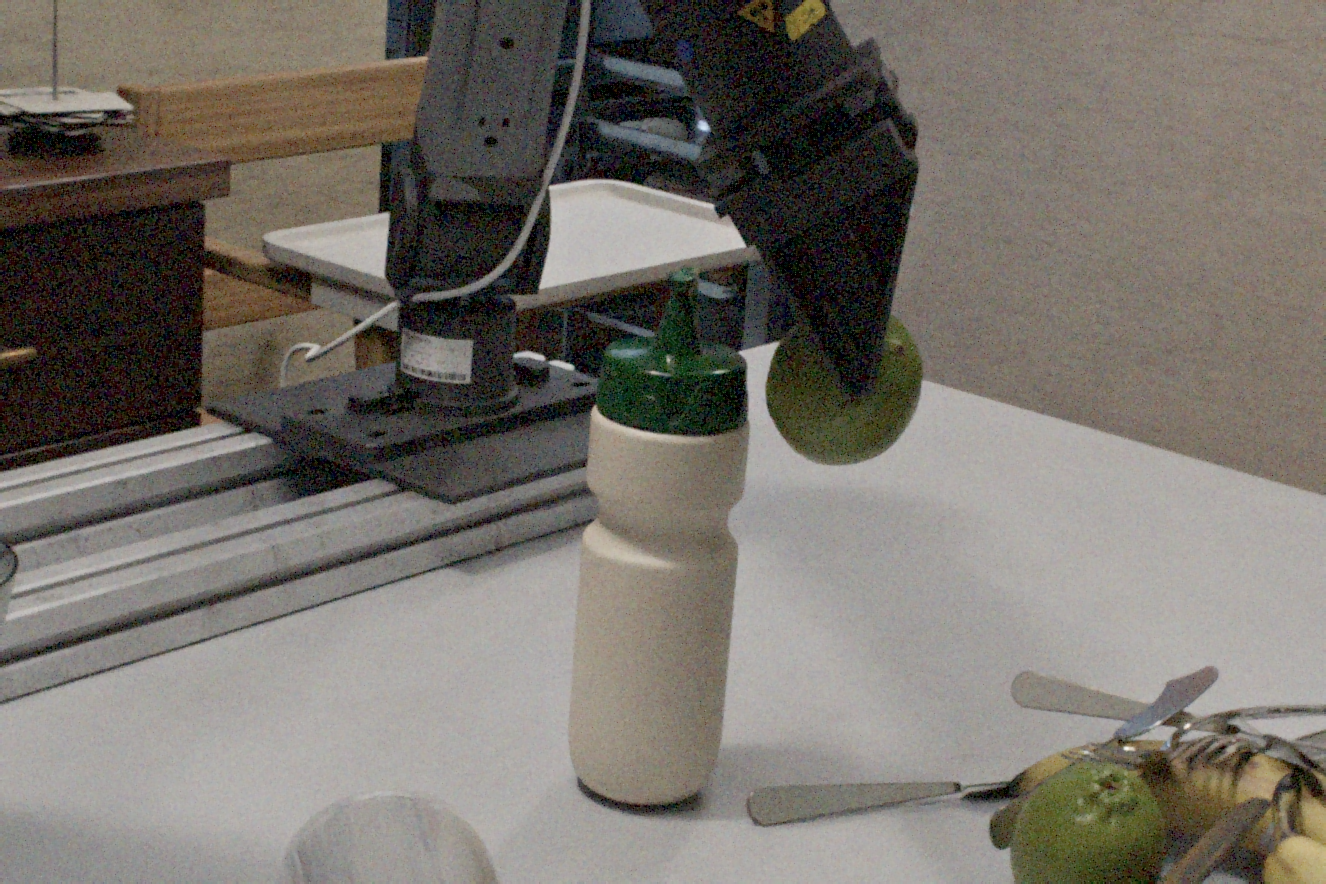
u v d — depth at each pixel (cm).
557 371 151.3
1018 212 341.1
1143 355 332.8
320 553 128.5
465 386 141.5
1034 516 150.5
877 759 116.9
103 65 250.3
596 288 218.9
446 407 141.3
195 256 220.8
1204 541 148.5
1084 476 158.3
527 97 132.0
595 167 437.1
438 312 140.6
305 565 128.9
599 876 104.2
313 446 138.7
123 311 216.5
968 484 155.2
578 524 143.5
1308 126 312.2
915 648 129.8
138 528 135.2
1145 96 325.8
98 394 216.7
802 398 100.8
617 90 465.2
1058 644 131.7
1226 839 100.5
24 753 111.1
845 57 98.4
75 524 132.9
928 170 349.2
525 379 148.9
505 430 143.1
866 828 110.1
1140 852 99.2
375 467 135.9
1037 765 112.2
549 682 122.4
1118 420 337.0
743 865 106.1
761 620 131.9
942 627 132.8
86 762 110.7
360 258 223.7
